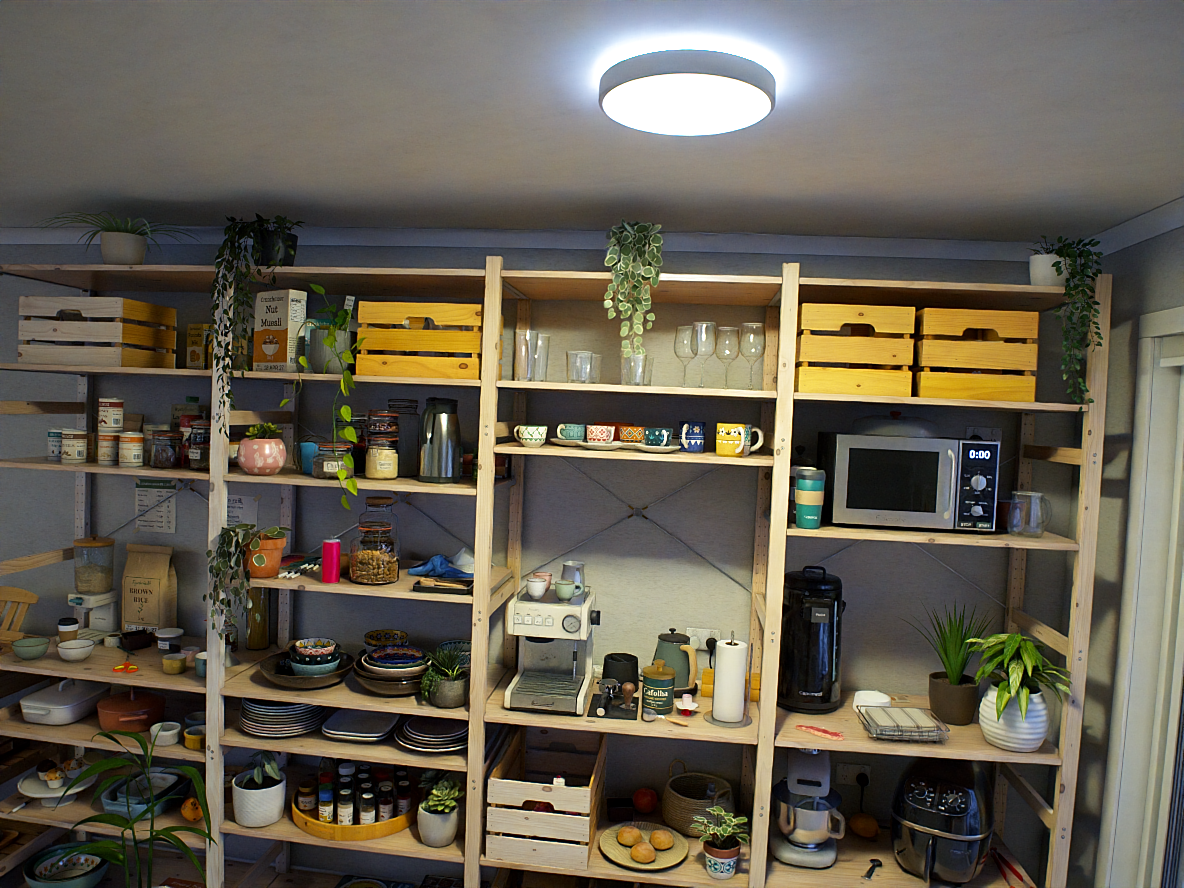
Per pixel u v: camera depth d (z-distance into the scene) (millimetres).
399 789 2662
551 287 2587
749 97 1433
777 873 2448
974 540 2268
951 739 2388
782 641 2618
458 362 2449
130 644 2867
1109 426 2480
